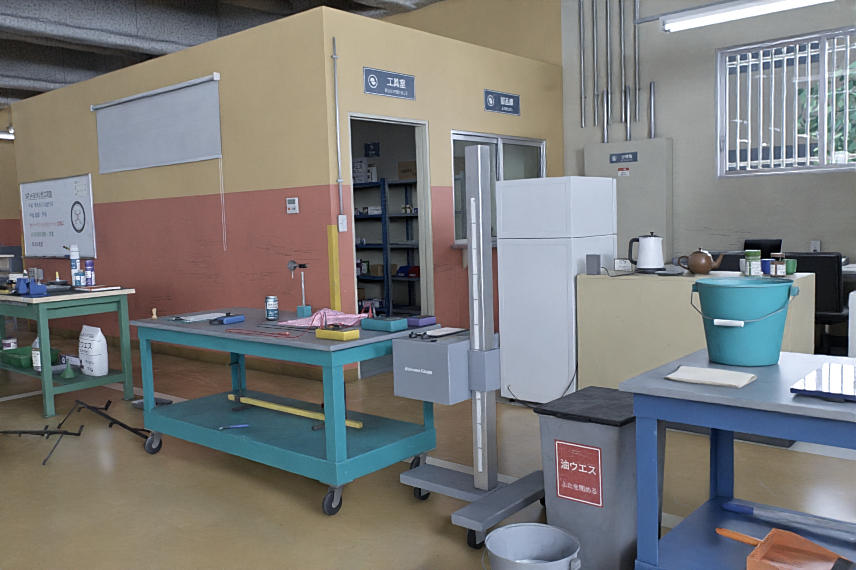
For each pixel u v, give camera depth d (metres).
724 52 6.944
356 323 3.581
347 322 3.630
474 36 8.685
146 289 7.385
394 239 9.783
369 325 3.393
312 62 5.547
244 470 3.761
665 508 3.102
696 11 5.417
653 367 4.251
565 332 4.607
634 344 4.314
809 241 6.562
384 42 5.922
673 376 2.116
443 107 6.499
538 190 4.645
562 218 4.552
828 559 2.096
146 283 7.375
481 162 2.905
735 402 1.888
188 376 6.169
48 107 8.447
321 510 3.205
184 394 5.512
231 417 3.881
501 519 2.799
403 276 9.215
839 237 6.407
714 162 7.034
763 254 6.570
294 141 5.755
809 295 3.997
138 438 4.398
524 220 4.730
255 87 6.008
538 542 2.372
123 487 3.573
